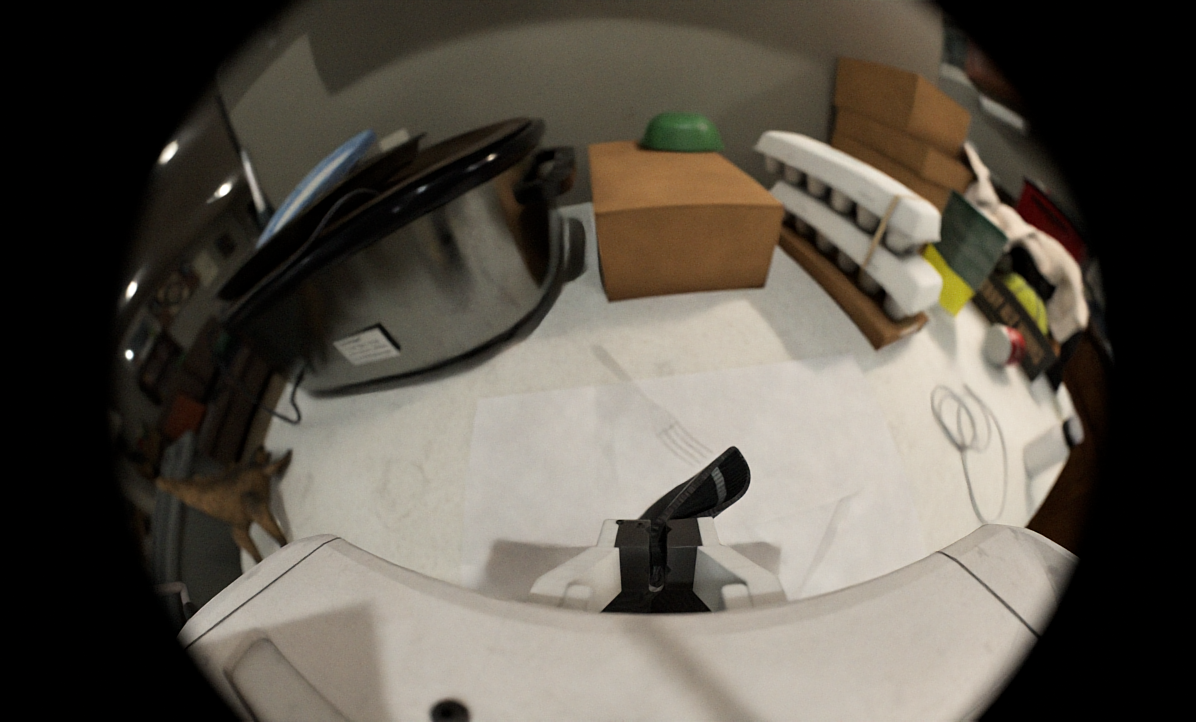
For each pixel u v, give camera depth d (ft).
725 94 1.278
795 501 0.675
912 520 0.542
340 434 0.973
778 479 0.718
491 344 1.029
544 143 1.559
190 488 0.295
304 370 0.847
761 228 0.895
